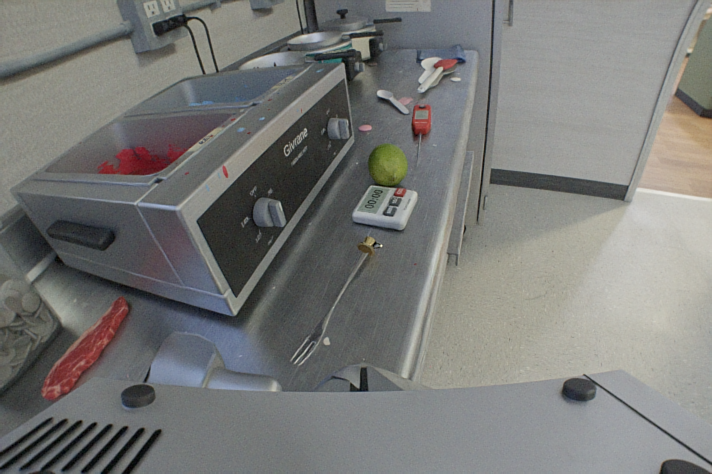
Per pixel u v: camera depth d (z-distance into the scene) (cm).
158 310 38.4
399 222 42.9
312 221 47.4
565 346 122.7
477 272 155.8
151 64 65.4
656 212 170.4
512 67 158.5
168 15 60.8
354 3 111.3
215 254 30.8
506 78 163.2
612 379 5.8
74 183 32.9
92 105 54.9
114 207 28.9
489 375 119.4
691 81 270.9
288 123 39.6
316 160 47.5
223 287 32.5
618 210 175.3
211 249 30.2
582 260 152.7
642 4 119.0
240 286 34.9
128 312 38.5
